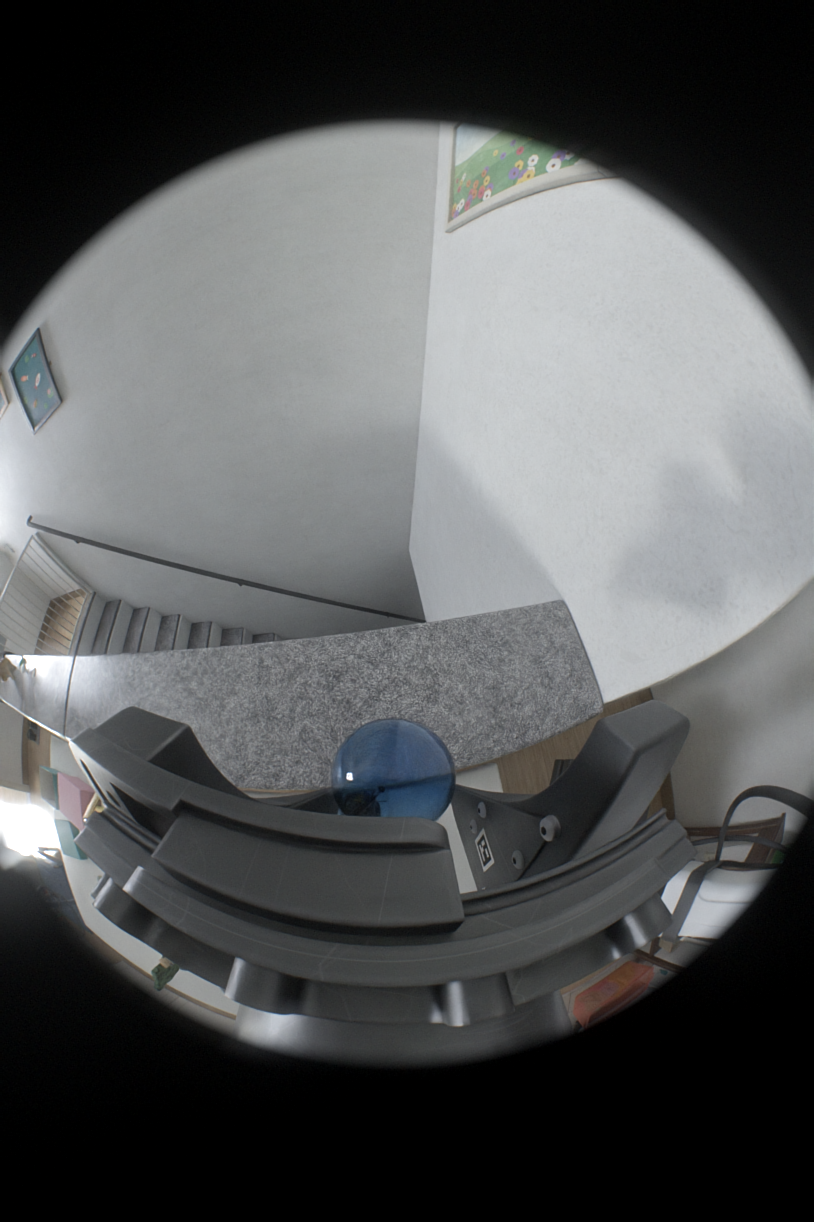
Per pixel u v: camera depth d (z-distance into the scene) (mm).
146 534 1040
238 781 204
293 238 245
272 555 1458
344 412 862
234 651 283
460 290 348
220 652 280
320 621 2245
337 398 807
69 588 1055
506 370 338
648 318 73
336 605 1916
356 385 776
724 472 79
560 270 120
